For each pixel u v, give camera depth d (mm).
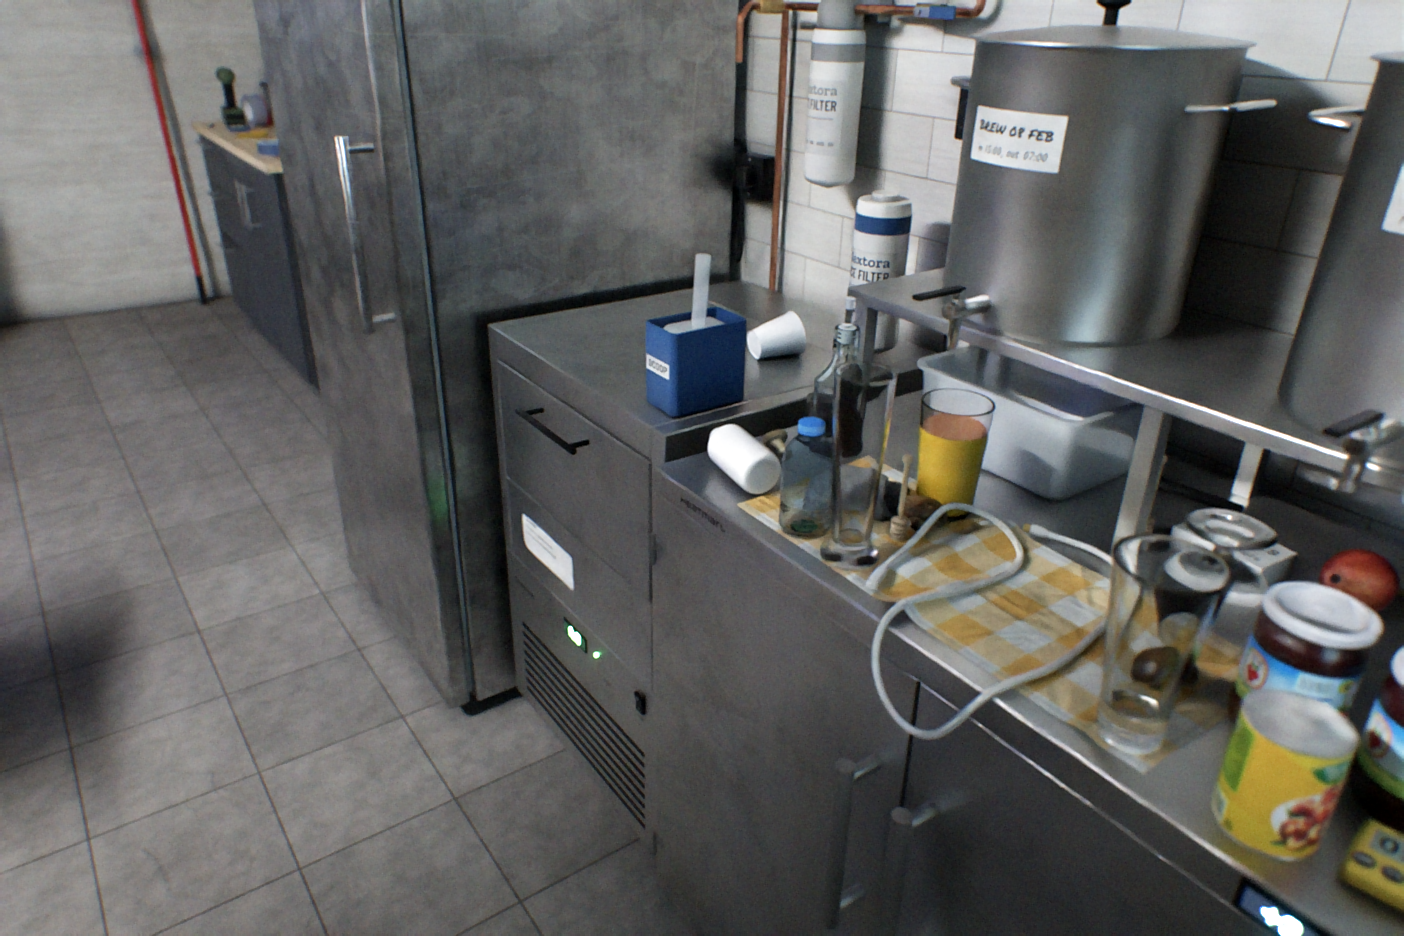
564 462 1687
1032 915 953
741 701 1310
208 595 2626
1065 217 1129
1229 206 1303
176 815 1945
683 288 2116
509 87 1734
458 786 2024
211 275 4977
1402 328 867
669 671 1463
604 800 1997
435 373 1864
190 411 3716
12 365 4096
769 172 2003
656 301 1978
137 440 3478
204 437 3513
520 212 1832
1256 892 743
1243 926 766
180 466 3304
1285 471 1327
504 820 1945
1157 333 1204
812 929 1302
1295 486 1321
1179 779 832
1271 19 1212
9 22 4188
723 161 2056
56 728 2162
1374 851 744
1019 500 1279
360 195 1798
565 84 1792
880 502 1208
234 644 2437
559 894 1792
